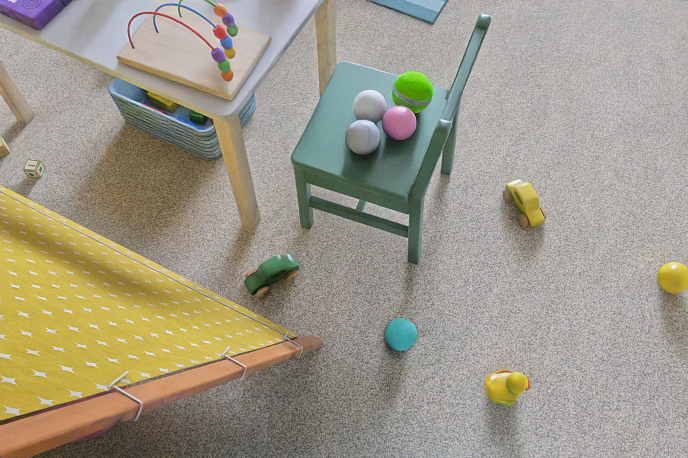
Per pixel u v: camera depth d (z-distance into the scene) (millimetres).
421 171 1240
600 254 1567
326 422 1381
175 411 1393
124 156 1709
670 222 1608
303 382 1422
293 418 1385
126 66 1244
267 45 1259
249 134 1741
